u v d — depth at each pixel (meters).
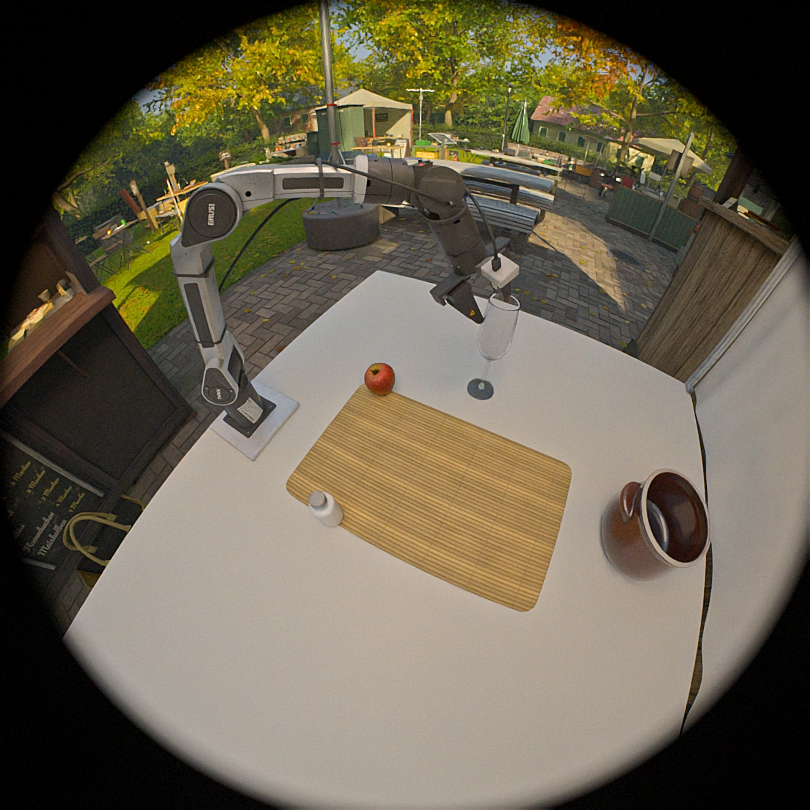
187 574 0.349
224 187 0.197
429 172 0.251
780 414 0.285
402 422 0.536
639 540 0.312
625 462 0.488
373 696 0.274
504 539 0.410
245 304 2.164
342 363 0.631
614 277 2.687
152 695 0.214
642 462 0.487
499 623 0.337
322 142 5.845
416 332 0.697
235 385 0.414
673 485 0.355
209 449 0.493
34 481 0.596
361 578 0.378
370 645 0.319
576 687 0.265
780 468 0.256
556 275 2.526
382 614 0.347
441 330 0.703
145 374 1.086
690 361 0.852
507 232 3.204
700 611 0.296
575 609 0.339
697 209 3.130
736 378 0.425
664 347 1.102
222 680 0.259
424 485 0.464
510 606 0.348
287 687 0.270
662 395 0.598
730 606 0.253
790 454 0.243
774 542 0.226
